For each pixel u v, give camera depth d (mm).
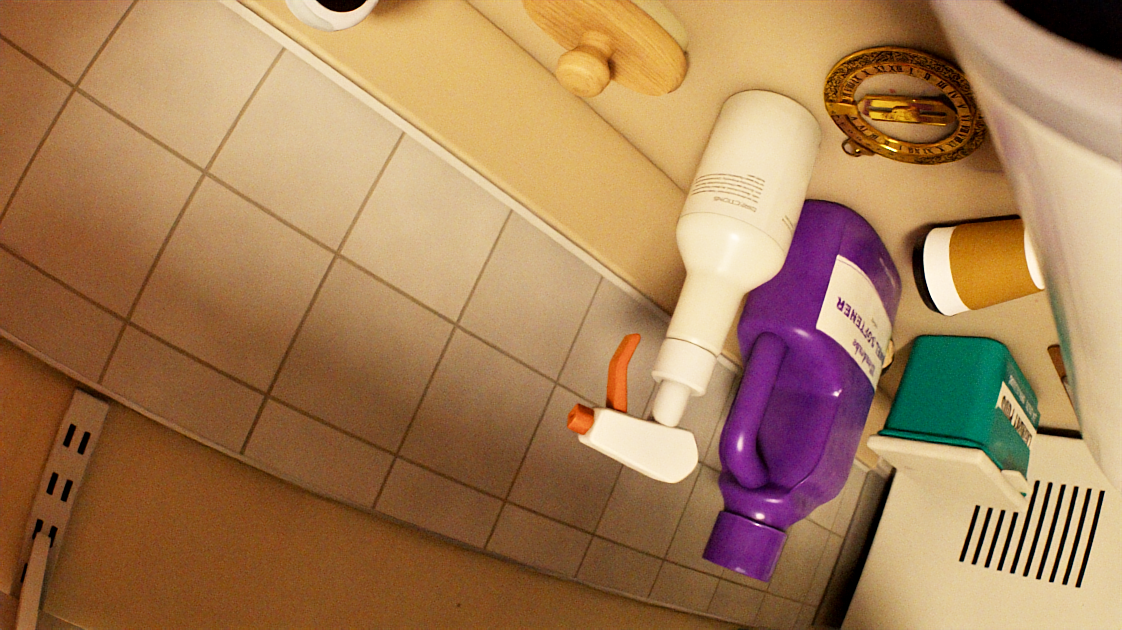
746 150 399
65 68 300
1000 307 521
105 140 321
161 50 337
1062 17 55
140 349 342
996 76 60
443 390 468
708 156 418
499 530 500
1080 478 646
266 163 385
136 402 340
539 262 513
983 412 547
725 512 491
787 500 467
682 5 375
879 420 844
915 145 389
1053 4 56
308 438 408
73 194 312
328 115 407
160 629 350
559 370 529
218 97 362
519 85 482
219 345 372
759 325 487
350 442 426
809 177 415
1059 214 69
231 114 369
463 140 456
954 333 607
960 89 325
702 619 670
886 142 401
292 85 391
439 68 442
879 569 791
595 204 530
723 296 391
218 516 379
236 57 367
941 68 319
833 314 471
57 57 296
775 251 391
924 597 726
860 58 344
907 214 469
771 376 471
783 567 742
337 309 419
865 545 874
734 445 461
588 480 552
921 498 797
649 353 588
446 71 445
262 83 379
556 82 502
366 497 434
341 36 397
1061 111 52
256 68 376
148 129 337
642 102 490
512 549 508
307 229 404
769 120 403
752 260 389
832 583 823
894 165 424
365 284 430
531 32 461
